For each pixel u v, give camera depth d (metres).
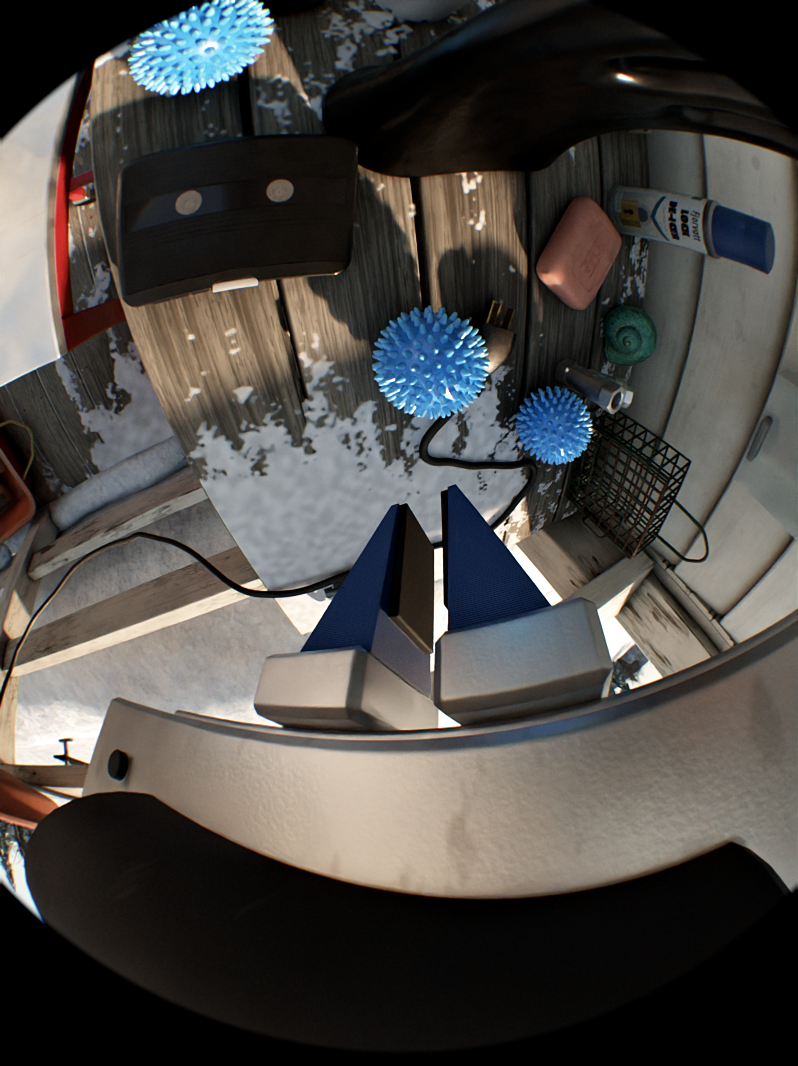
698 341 0.231
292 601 0.331
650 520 0.287
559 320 0.244
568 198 0.166
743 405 0.214
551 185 0.156
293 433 0.222
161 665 0.692
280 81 0.062
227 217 0.099
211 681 0.730
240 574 0.507
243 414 0.198
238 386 0.185
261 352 0.178
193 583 0.499
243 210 0.100
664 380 0.302
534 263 0.202
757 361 0.178
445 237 0.170
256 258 0.119
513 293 0.214
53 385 0.555
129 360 0.656
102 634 0.424
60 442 0.656
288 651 0.801
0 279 0.063
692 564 0.334
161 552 0.770
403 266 0.176
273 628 0.794
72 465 0.717
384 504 0.299
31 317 0.098
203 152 0.069
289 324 0.176
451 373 0.169
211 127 0.072
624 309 0.234
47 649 0.386
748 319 0.165
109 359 0.621
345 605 0.061
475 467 0.307
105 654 0.652
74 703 0.633
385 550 0.069
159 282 0.104
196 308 0.143
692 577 0.338
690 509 0.324
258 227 0.109
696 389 0.260
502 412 0.287
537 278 0.211
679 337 0.257
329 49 0.050
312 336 0.185
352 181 0.108
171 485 0.713
